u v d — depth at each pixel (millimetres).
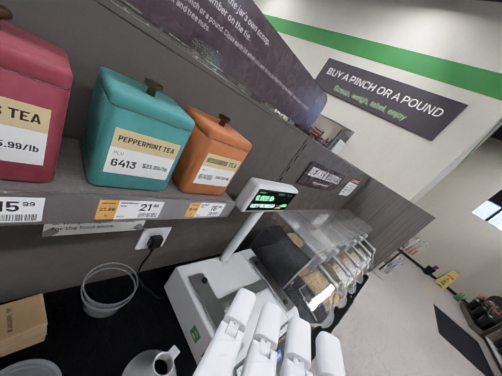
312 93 640
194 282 578
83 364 434
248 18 392
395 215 1561
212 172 366
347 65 4113
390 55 3668
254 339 119
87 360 441
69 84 187
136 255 610
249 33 411
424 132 3302
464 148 3021
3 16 167
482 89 2931
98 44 273
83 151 287
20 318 400
